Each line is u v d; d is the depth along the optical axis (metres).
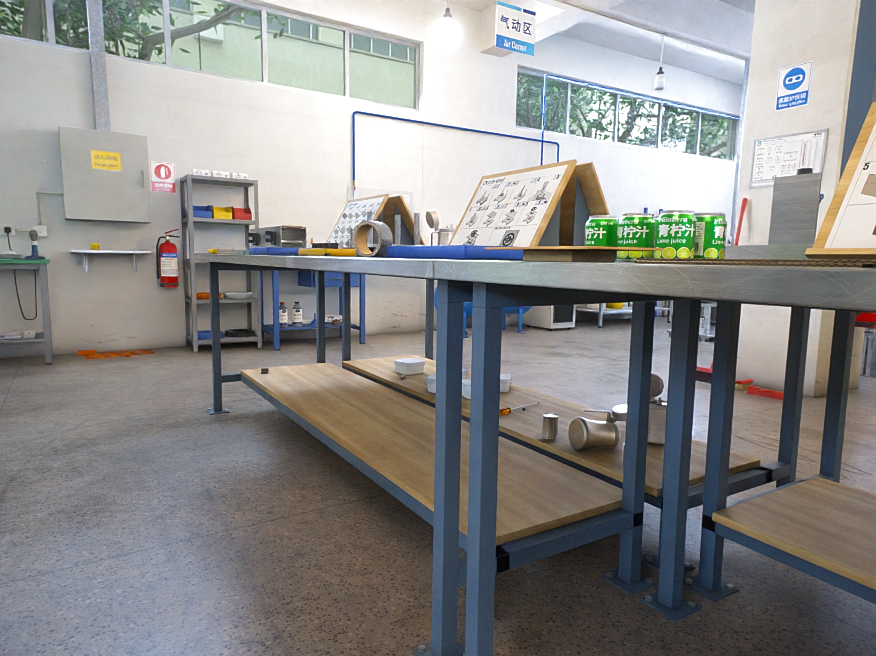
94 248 4.780
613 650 1.298
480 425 1.072
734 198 7.048
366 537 1.787
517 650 1.291
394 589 1.514
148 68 4.984
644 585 1.545
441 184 6.617
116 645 1.297
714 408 1.492
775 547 1.384
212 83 5.254
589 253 0.943
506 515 1.446
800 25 3.708
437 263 1.057
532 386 3.917
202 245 5.354
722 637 1.354
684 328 1.369
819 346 3.704
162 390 3.653
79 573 1.581
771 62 3.861
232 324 5.571
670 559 1.437
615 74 7.849
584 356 5.158
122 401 3.375
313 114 5.760
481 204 2.013
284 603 1.449
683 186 8.851
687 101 8.675
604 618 1.410
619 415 1.954
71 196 4.631
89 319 4.956
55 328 4.839
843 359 1.773
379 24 6.020
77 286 4.885
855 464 2.527
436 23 6.361
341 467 2.370
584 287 0.757
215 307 3.097
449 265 1.024
